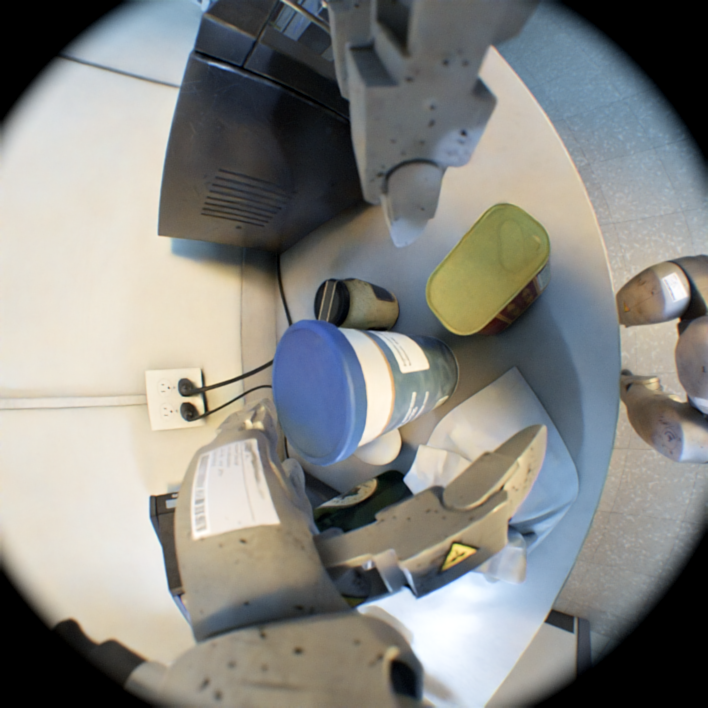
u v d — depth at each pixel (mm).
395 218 66
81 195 244
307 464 468
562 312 154
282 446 548
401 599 265
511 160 166
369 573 56
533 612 114
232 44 72
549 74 442
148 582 263
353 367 127
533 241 114
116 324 332
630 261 450
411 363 174
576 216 130
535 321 175
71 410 252
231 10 55
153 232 376
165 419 363
